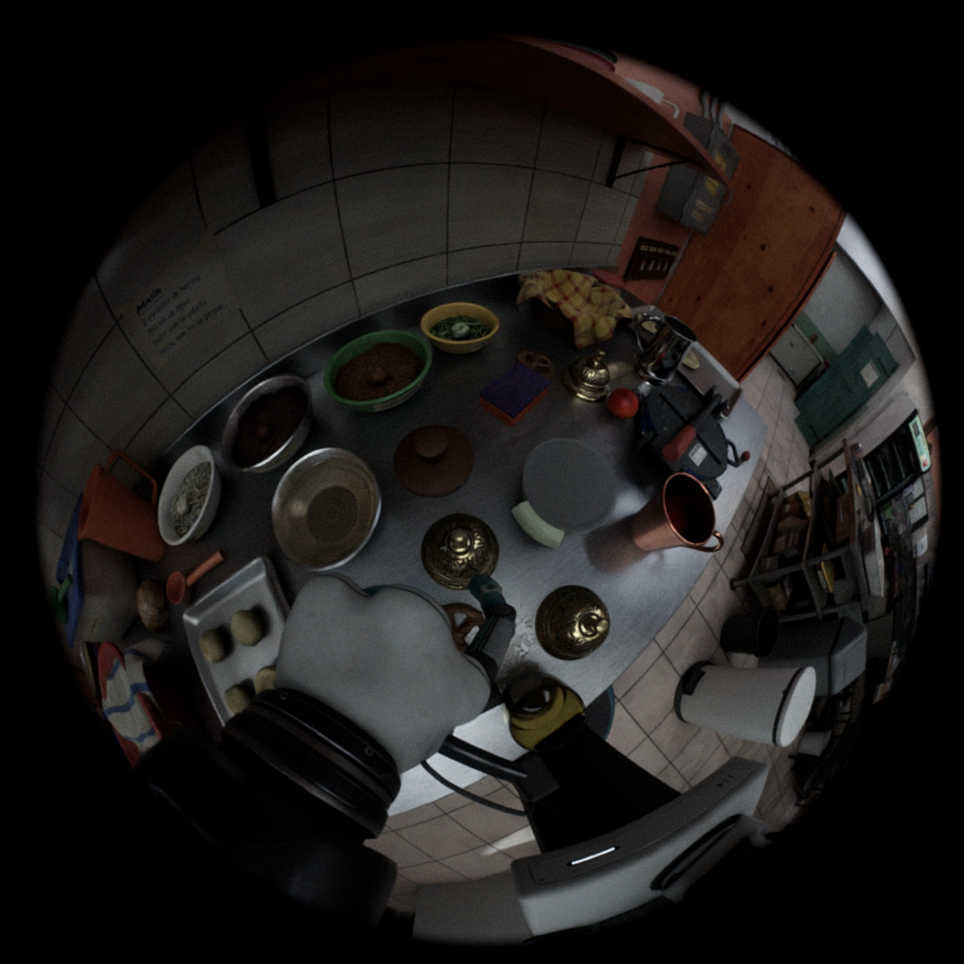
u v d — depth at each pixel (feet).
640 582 1.130
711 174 0.563
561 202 1.340
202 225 0.326
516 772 0.283
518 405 1.328
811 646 2.087
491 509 1.217
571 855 0.309
